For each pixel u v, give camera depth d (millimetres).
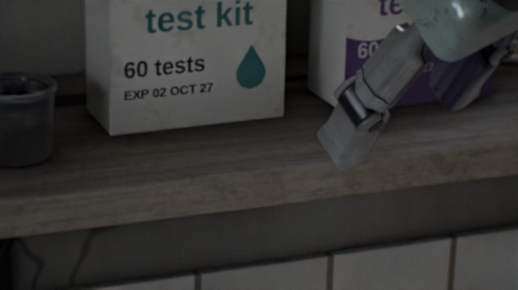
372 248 1000
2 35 859
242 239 968
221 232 960
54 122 788
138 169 720
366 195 993
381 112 446
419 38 414
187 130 780
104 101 771
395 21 809
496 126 798
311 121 799
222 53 777
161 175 713
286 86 862
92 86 792
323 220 987
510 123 804
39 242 913
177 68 770
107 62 757
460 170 769
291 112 814
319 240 991
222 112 789
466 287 1040
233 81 785
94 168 720
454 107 499
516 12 390
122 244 935
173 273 957
